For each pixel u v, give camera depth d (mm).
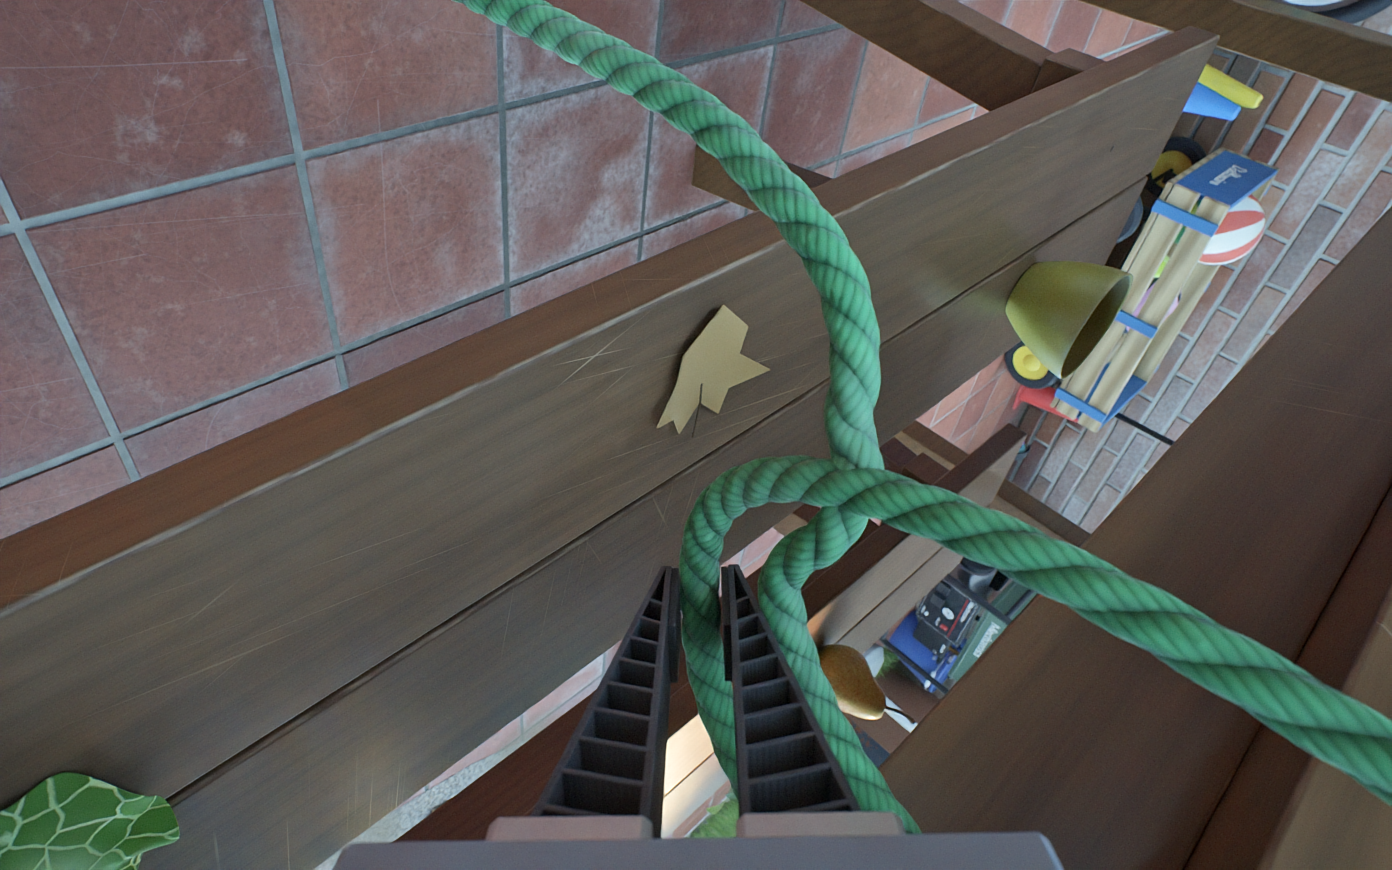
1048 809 226
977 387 2533
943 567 1230
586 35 223
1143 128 749
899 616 1198
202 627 297
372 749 419
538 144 868
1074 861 217
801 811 145
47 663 261
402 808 1446
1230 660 143
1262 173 2163
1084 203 747
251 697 335
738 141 196
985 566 3100
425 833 785
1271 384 384
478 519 376
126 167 613
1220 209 2004
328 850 442
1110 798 230
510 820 141
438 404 320
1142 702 254
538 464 385
